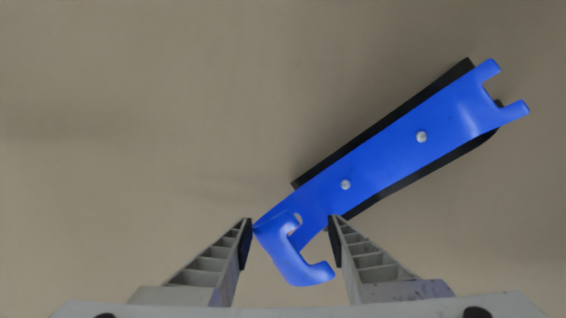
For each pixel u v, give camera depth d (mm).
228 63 260
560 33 190
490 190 213
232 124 263
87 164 313
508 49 202
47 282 350
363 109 234
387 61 226
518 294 63
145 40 281
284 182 255
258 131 258
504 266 213
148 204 294
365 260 107
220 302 87
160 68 279
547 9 191
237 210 268
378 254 107
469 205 218
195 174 277
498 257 214
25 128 339
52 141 326
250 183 263
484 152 212
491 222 214
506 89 204
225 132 266
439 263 226
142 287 88
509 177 208
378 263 108
